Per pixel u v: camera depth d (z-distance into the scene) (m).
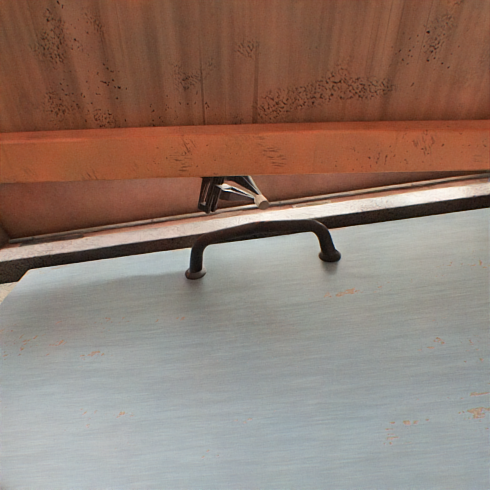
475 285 0.244
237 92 0.245
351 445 0.165
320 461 0.161
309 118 0.257
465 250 0.281
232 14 0.218
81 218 1.835
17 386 0.228
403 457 0.157
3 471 0.179
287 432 0.175
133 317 0.272
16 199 1.761
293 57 0.233
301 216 0.354
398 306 0.239
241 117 0.256
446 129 0.232
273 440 0.173
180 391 0.206
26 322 0.287
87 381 0.223
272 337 0.232
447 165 0.246
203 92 0.245
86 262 0.359
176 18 0.218
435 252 0.285
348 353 0.212
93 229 1.800
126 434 0.188
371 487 0.148
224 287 0.287
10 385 0.230
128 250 0.366
